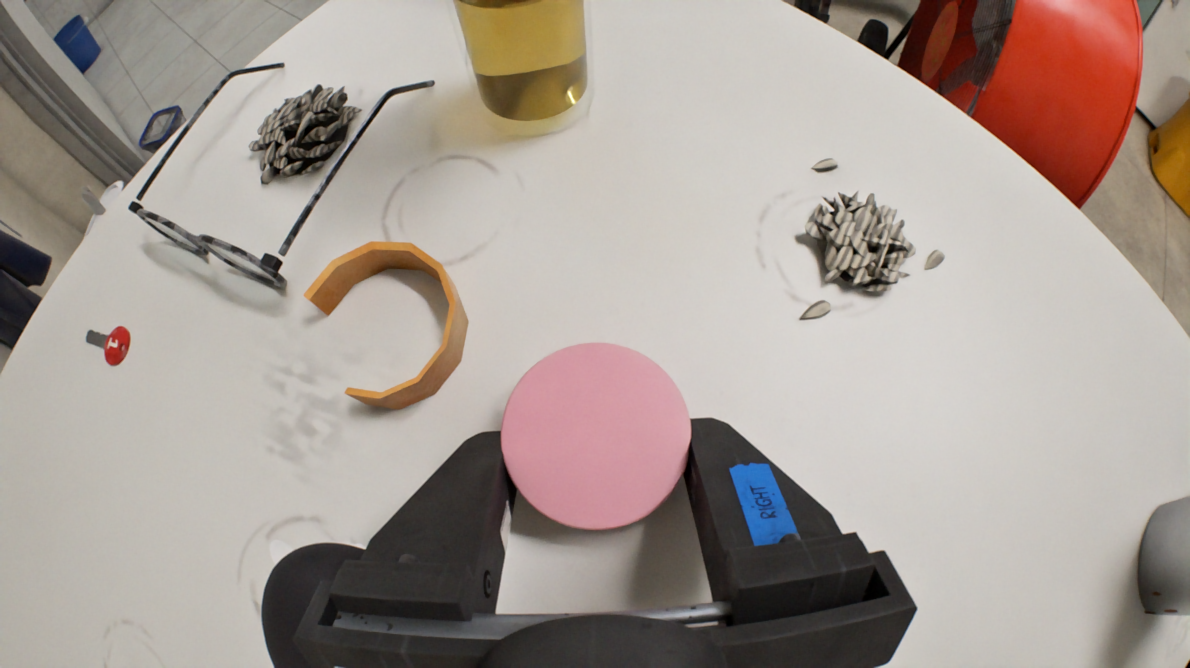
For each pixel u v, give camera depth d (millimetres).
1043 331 210
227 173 264
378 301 229
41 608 170
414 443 206
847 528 187
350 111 258
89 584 179
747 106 261
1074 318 212
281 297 232
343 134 264
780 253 229
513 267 232
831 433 201
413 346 221
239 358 222
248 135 273
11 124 645
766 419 204
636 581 185
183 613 178
